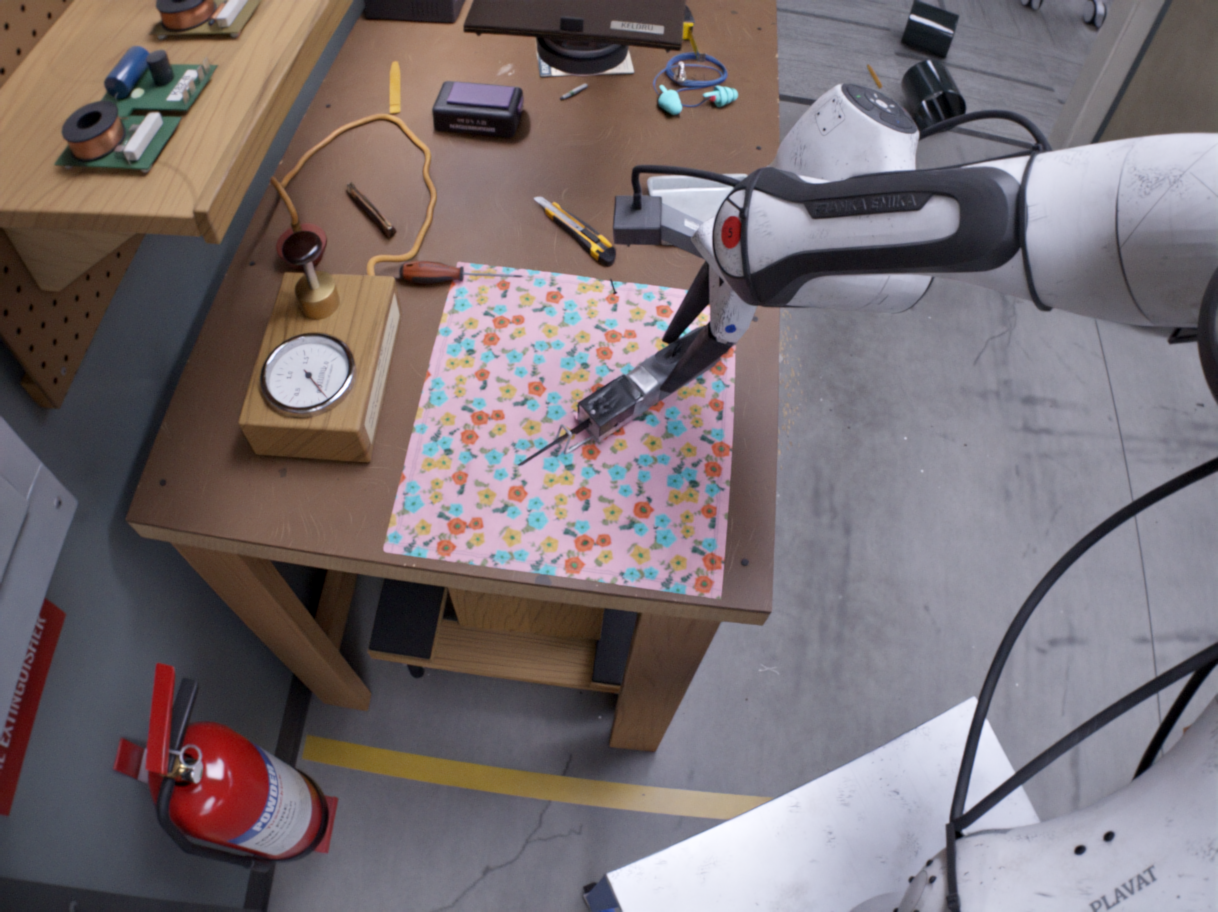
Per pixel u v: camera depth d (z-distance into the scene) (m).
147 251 0.887
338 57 1.253
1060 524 1.905
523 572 0.861
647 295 1.043
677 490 0.916
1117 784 1.601
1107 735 1.656
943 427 2.016
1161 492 0.423
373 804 1.521
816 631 1.749
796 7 2.873
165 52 0.529
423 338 0.993
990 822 0.726
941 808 0.732
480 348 0.990
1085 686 1.710
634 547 0.881
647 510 0.902
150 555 0.979
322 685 1.468
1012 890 0.351
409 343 0.988
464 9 1.330
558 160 1.153
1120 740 1.650
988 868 0.366
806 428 1.989
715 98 1.217
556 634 1.547
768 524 0.904
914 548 1.854
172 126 0.521
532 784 1.564
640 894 0.685
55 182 0.503
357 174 1.122
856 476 1.935
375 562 0.857
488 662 1.551
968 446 1.994
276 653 1.320
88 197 0.496
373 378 0.890
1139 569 1.858
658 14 0.886
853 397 2.041
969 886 0.363
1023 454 1.994
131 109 0.530
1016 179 0.456
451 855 1.487
